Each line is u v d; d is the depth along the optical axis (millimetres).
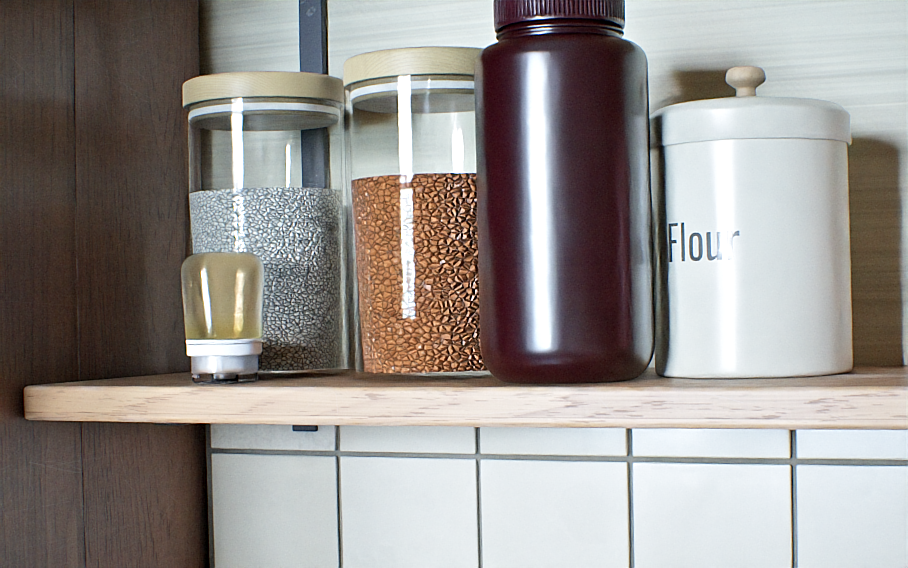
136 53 1026
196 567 1077
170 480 1052
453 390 797
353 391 820
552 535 980
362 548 1035
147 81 1037
